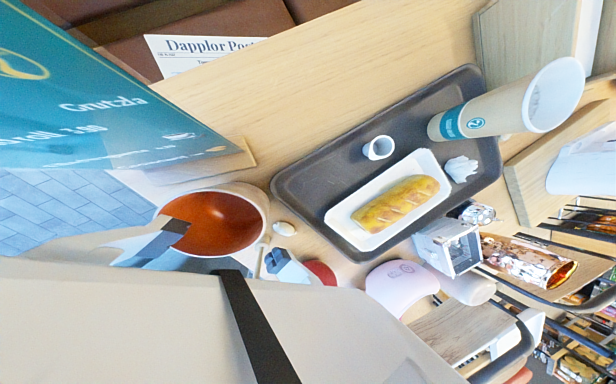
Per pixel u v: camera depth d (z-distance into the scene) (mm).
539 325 514
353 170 200
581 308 404
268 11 342
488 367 365
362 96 177
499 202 306
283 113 163
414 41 173
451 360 399
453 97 202
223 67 140
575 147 265
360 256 244
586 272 475
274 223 200
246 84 148
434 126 197
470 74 186
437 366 58
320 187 196
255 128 161
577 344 1701
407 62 178
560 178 275
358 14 152
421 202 196
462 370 571
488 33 178
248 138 162
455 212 267
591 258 499
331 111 174
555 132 265
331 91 168
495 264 239
